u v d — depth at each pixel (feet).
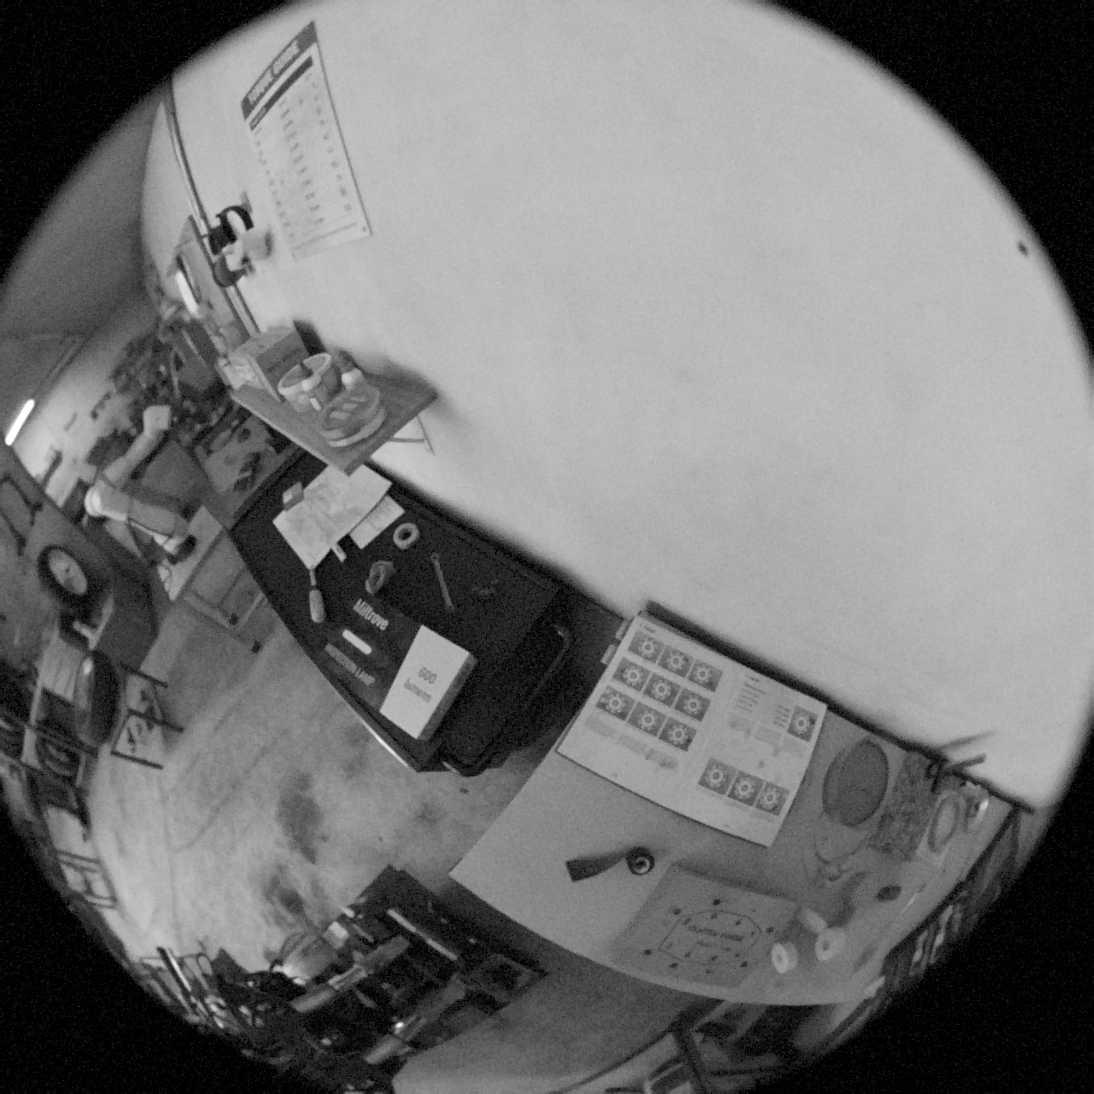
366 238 1.168
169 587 3.878
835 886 0.940
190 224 1.502
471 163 0.708
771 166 0.362
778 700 1.677
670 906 1.076
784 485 1.016
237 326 2.756
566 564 2.544
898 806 1.021
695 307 0.787
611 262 0.818
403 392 1.899
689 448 1.181
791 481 0.986
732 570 1.497
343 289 1.555
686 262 0.698
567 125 0.503
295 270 1.616
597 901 1.289
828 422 0.761
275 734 4.682
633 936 1.013
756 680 1.770
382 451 3.112
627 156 0.525
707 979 0.724
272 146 0.742
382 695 2.023
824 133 0.203
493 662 2.265
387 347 1.785
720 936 0.894
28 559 2.647
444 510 3.264
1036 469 0.239
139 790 3.682
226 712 4.912
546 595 2.442
